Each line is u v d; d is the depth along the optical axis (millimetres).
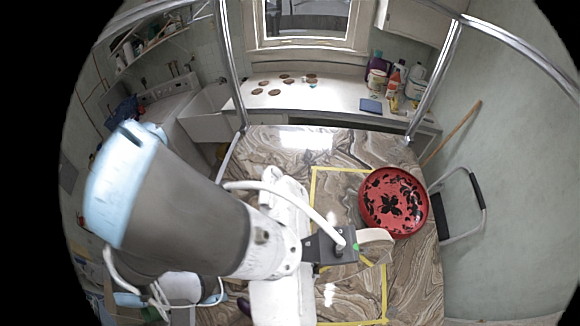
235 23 809
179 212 52
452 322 453
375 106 982
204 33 801
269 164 728
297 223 195
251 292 131
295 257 147
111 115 696
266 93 1019
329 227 100
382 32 922
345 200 663
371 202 645
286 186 191
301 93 1030
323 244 143
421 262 535
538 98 216
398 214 629
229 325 352
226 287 432
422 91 1054
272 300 122
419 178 754
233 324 358
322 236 147
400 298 460
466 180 744
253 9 728
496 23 257
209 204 71
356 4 765
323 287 479
